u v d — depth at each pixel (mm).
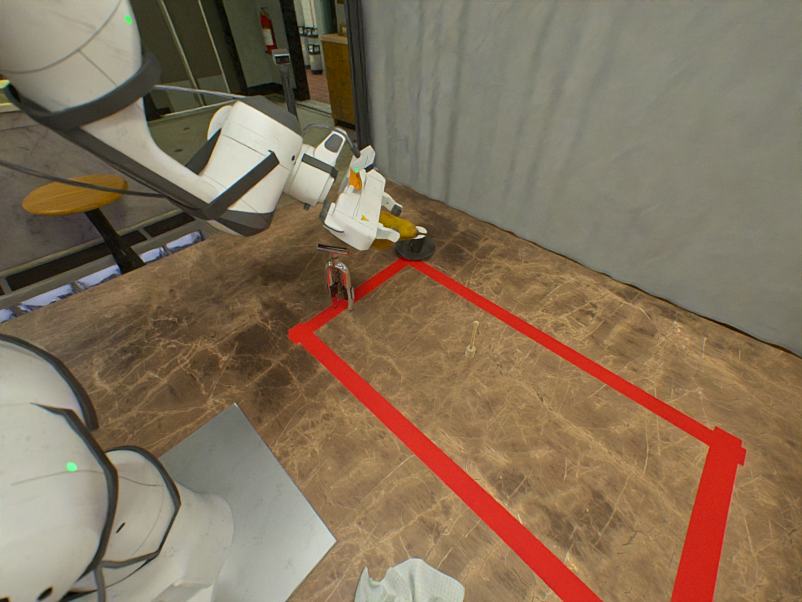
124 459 367
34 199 1441
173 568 413
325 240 1084
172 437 629
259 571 482
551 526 528
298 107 4763
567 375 723
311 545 502
